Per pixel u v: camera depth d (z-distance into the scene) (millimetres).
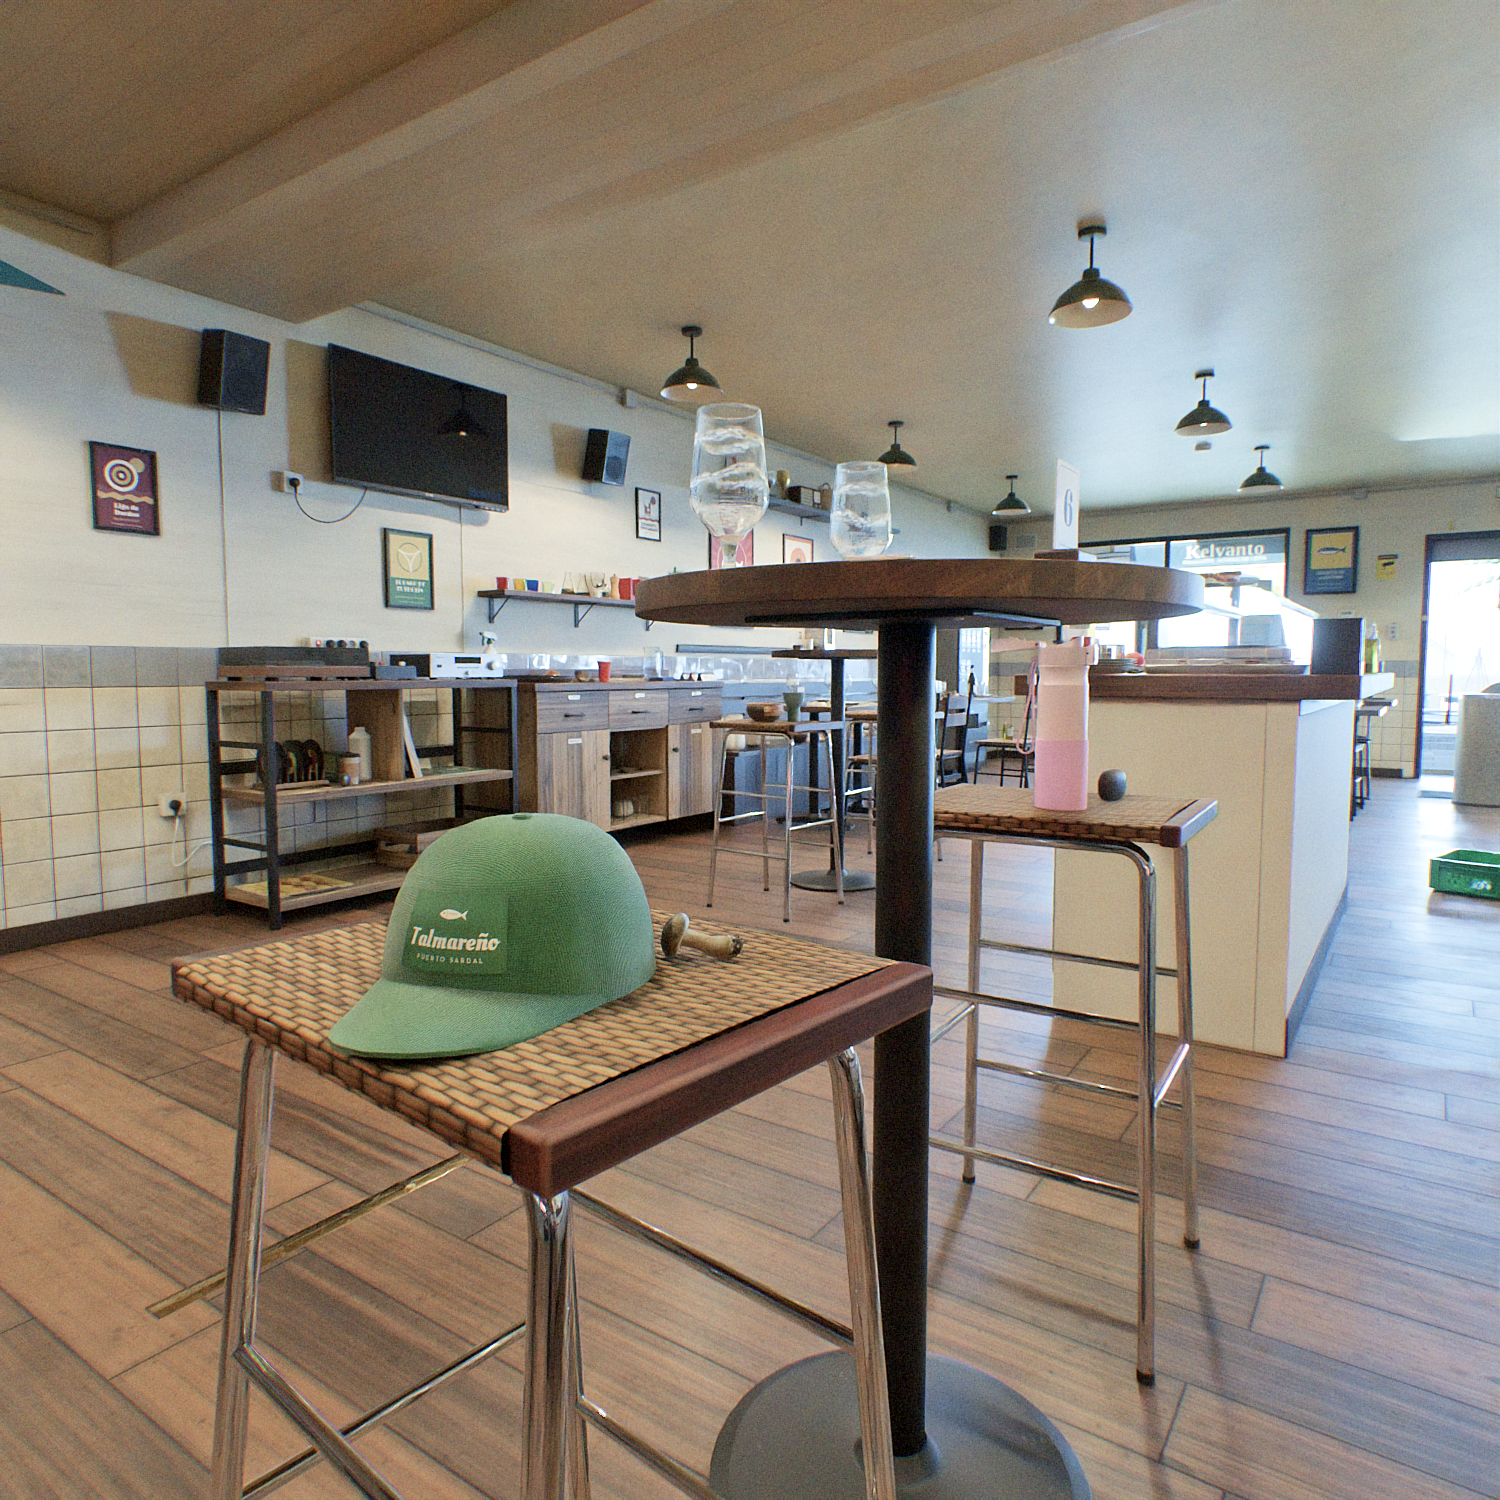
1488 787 6976
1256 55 2662
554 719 4838
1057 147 3130
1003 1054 2495
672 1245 841
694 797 5784
